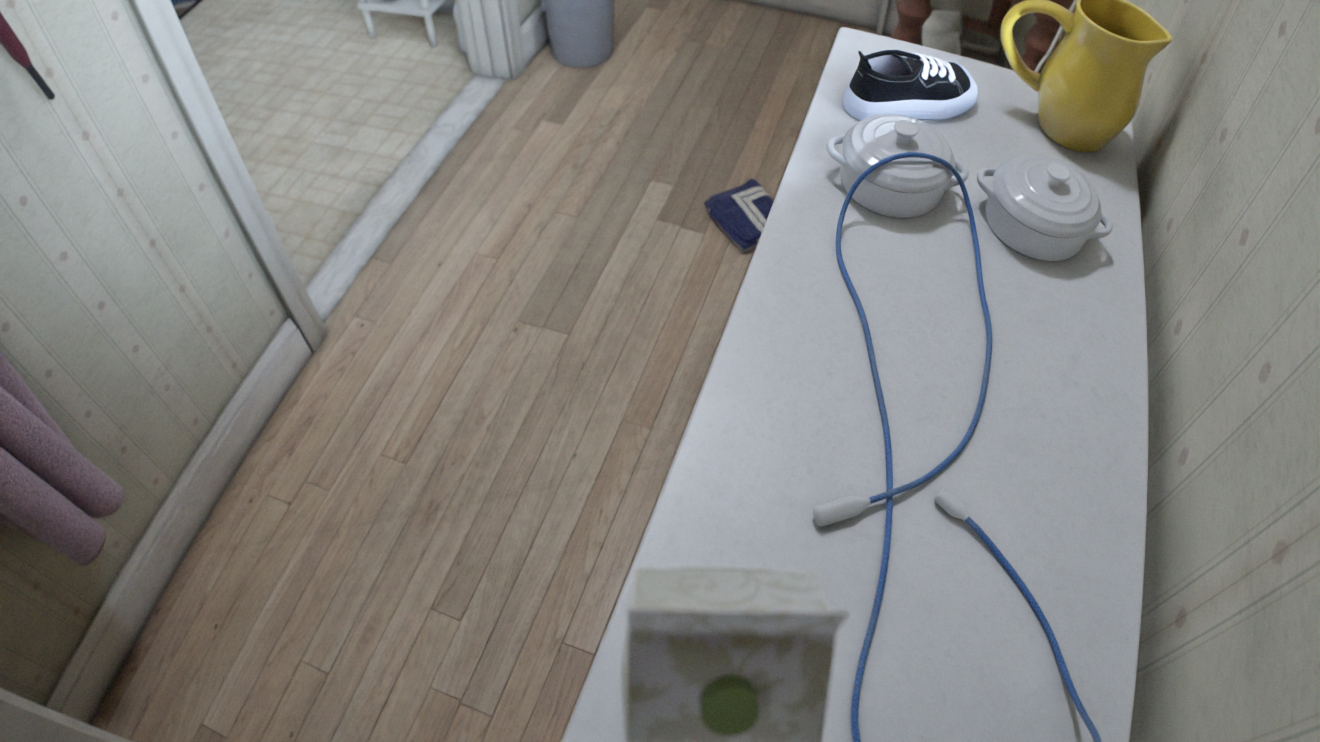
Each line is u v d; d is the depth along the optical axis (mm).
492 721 1222
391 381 1578
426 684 1252
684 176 1895
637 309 1672
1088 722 436
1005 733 460
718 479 561
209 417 1369
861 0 2210
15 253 885
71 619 1125
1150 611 518
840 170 728
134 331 1138
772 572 300
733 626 250
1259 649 369
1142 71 674
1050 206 643
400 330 1648
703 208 1835
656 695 261
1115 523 537
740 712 249
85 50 891
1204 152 614
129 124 1008
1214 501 472
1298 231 433
